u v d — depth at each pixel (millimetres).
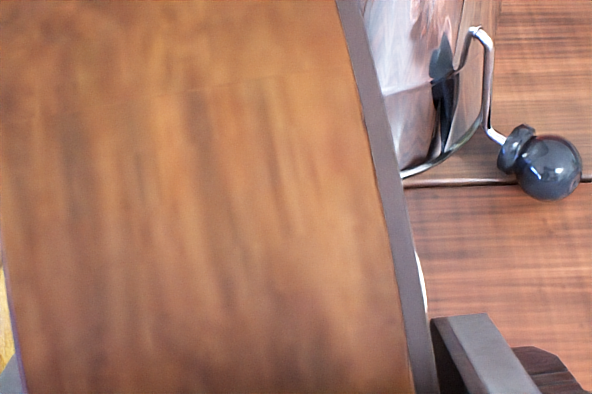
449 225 469
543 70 527
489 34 463
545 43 538
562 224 471
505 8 553
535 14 551
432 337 154
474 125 498
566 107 512
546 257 460
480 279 453
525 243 464
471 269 456
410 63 438
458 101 470
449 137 483
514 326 439
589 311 444
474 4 435
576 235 467
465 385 128
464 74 461
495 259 459
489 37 449
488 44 449
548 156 455
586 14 552
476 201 477
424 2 418
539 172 456
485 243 464
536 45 537
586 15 552
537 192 461
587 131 504
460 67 455
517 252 461
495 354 136
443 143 482
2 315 387
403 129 462
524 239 466
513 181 486
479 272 455
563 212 475
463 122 485
